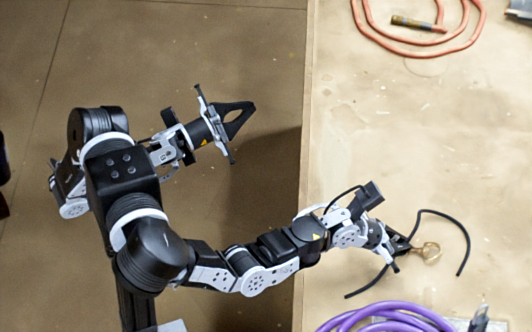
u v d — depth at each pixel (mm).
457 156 2375
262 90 3763
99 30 3966
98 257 3242
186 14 4040
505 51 2621
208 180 3467
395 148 2388
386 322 2041
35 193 3413
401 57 2598
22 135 3587
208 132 2135
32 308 3110
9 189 3422
